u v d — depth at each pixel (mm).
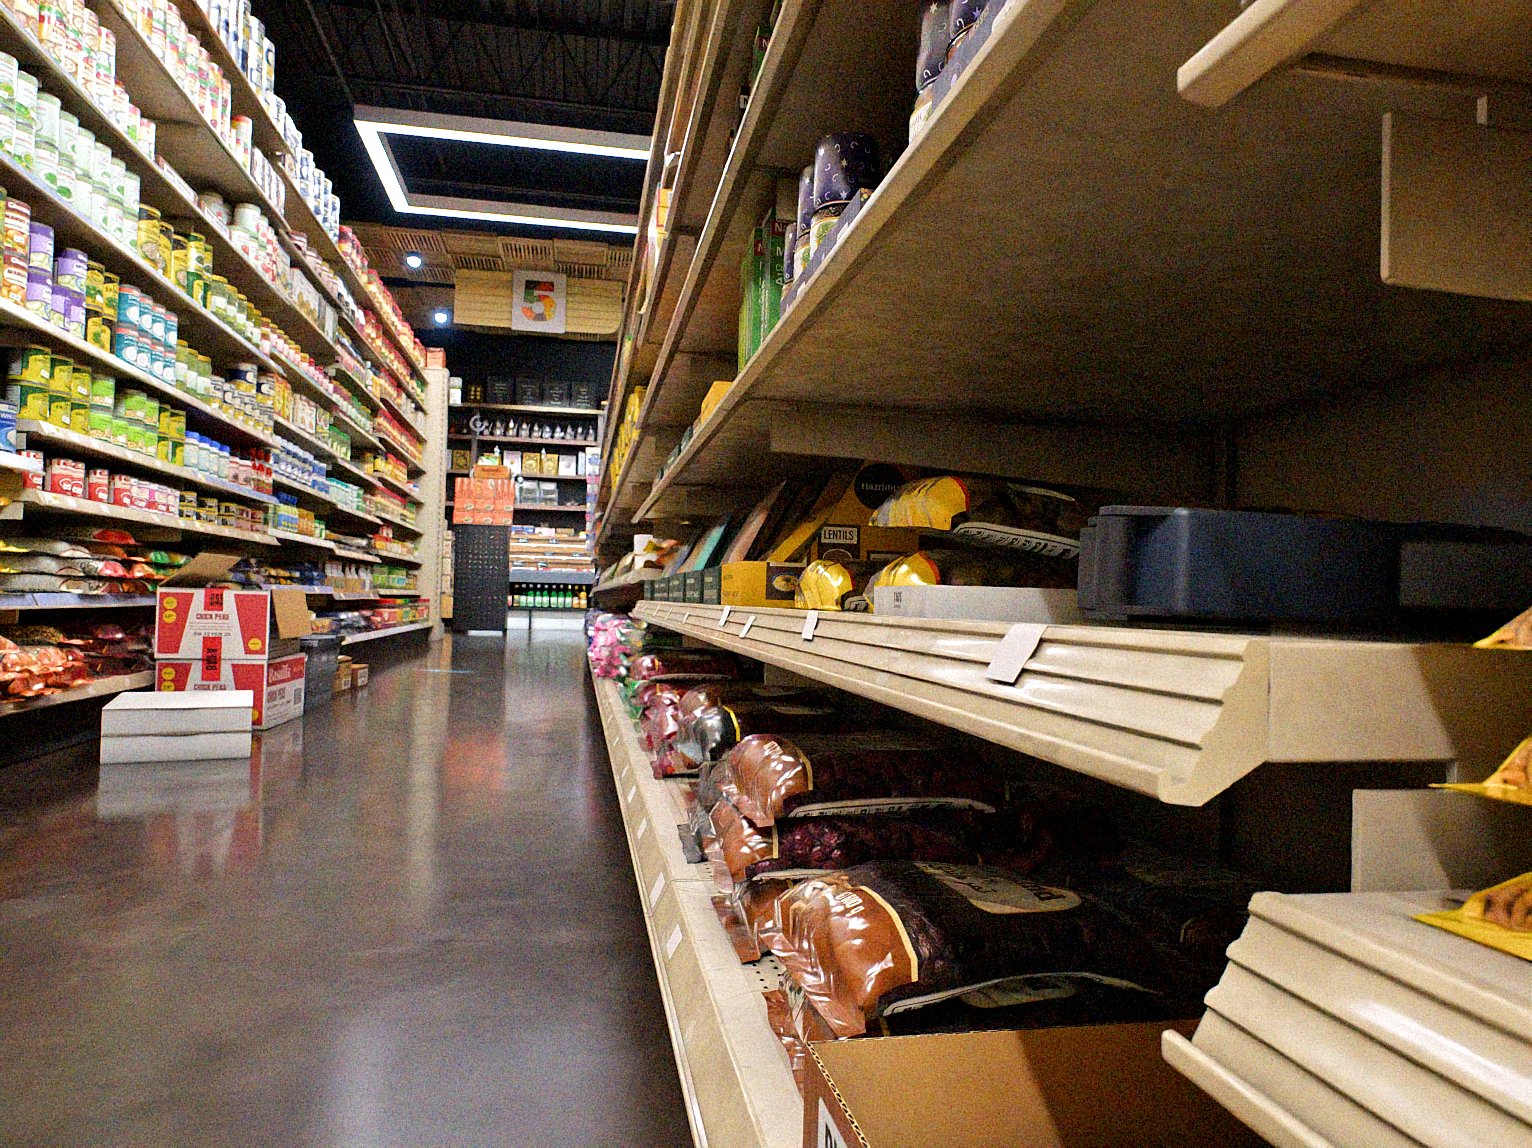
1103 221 452
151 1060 825
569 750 2540
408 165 9098
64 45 2330
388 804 1840
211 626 2736
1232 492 927
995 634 327
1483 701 216
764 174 888
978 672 326
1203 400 828
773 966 656
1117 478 926
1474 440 680
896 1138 410
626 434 3230
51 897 1245
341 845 1536
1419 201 209
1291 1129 162
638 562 2704
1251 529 314
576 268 9535
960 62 400
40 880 1315
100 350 2527
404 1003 952
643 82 7527
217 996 957
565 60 7319
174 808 1761
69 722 2388
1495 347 644
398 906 1245
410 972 1030
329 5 6707
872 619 464
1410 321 592
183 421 3098
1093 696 253
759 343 925
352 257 5565
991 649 326
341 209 9248
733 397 811
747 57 1053
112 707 2213
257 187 3637
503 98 6716
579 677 4835
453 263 9457
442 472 8280
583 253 9187
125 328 2724
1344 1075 165
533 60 6764
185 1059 828
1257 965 192
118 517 2615
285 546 5209
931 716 331
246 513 3769
